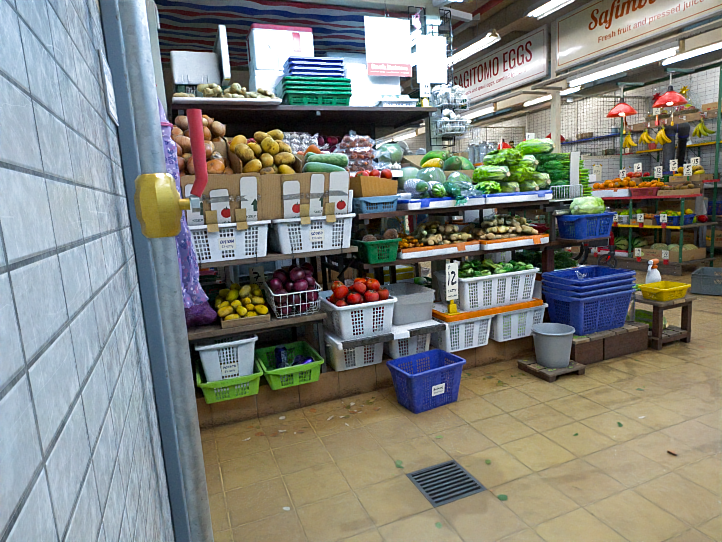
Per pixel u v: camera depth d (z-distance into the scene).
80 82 0.491
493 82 6.762
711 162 5.776
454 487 1.557
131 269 0.753
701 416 1.904
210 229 1.891
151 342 0.854
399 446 1.825
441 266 3.177
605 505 1.416
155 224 0.656
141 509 0.539
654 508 1.390
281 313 2.106
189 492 0.730
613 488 1.492
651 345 2.746
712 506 1.382
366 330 2.151
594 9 5.086
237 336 2.068
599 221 2.540
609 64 4.557
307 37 2.837
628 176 5.442
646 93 6.445
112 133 0.727
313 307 2.313
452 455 1.738
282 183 1.941
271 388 2.087
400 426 1.982
